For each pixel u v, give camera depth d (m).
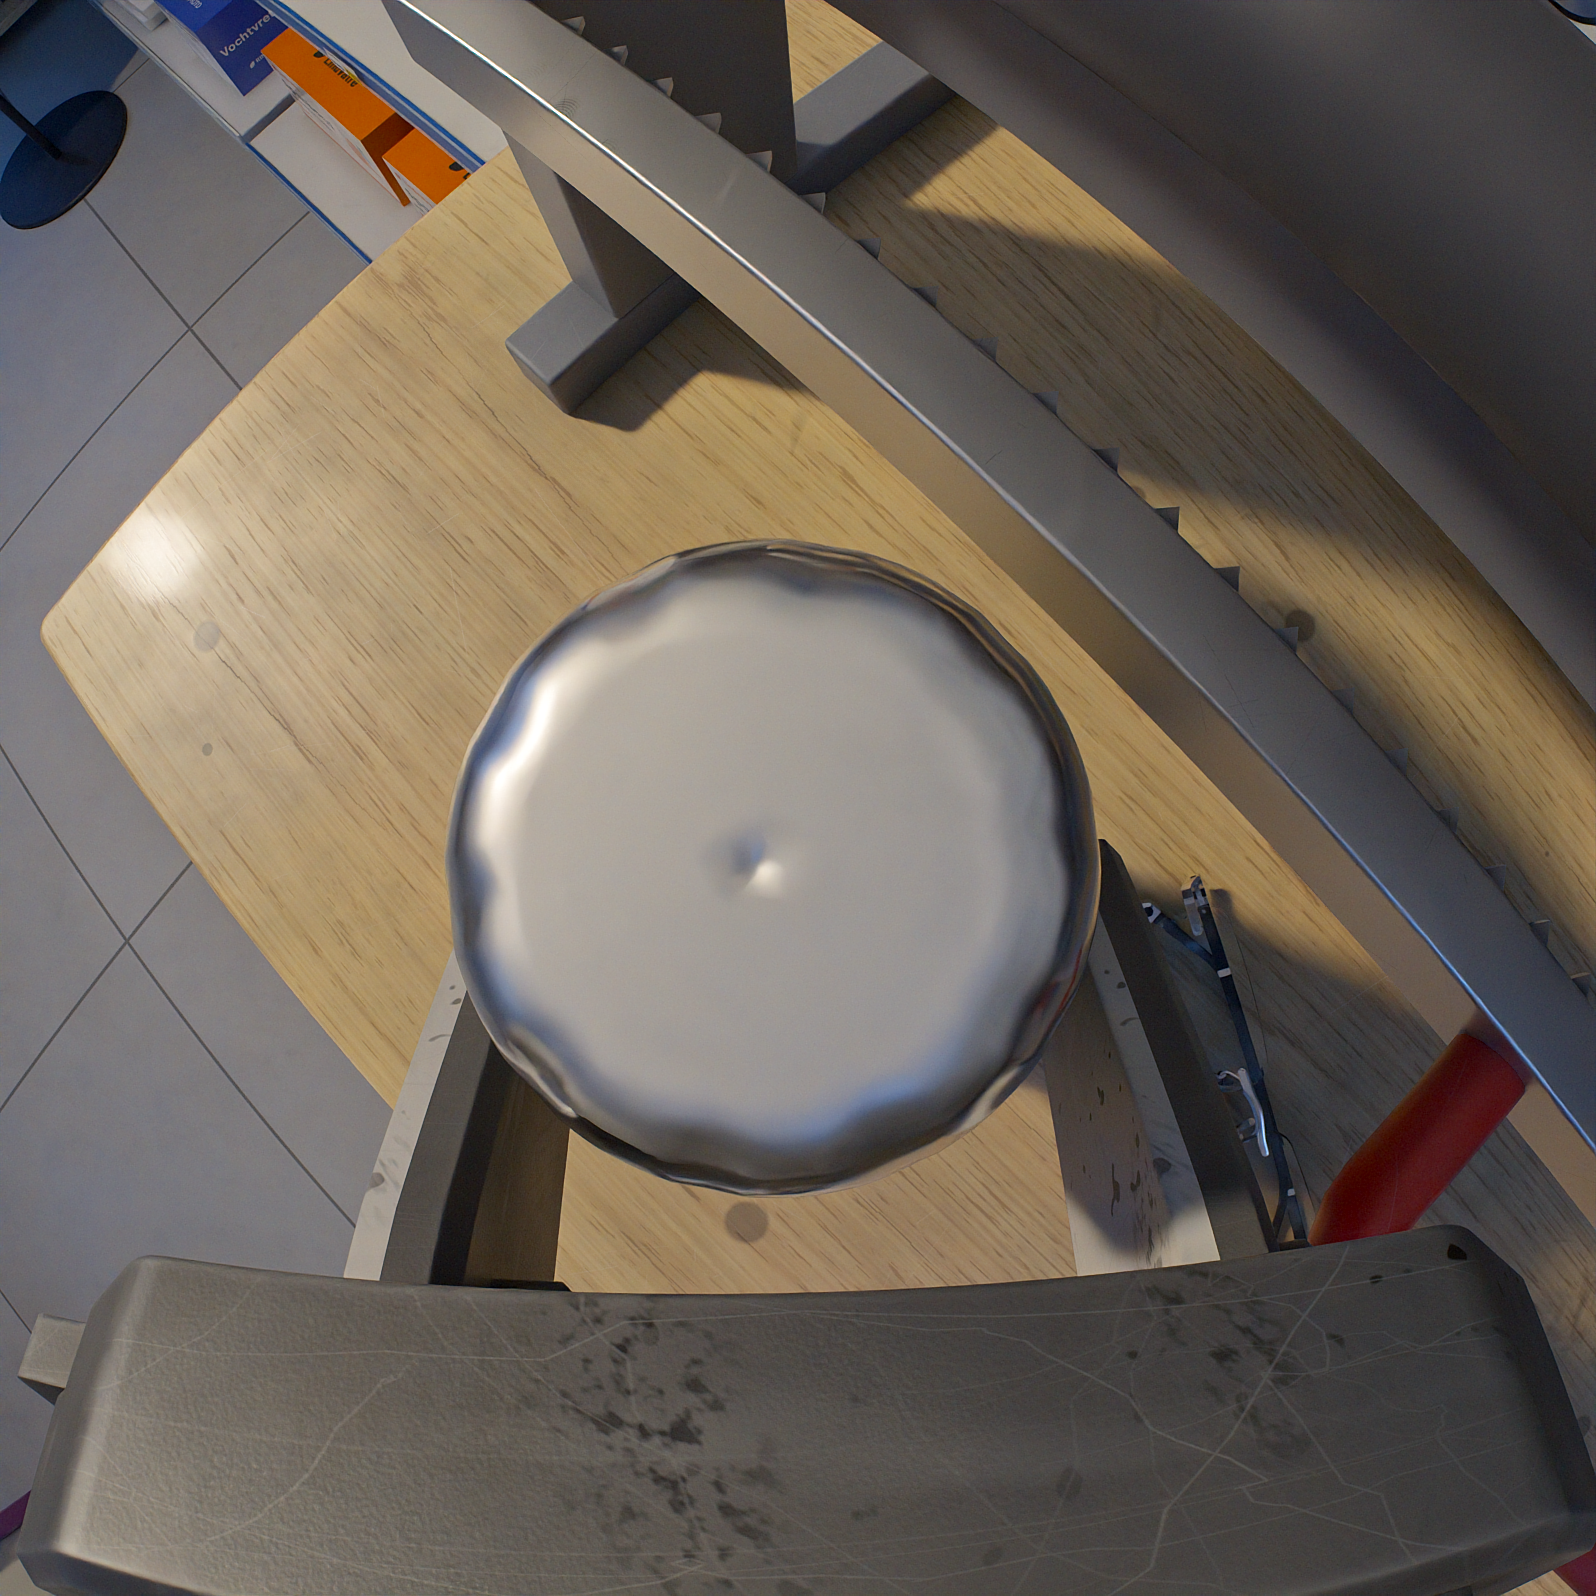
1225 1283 0.059
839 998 0.057
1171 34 0.074
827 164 0.322
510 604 0.332
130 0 1.106
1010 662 0.062
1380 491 0.328
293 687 0.332
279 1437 0.051
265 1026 1.184
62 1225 1.171
